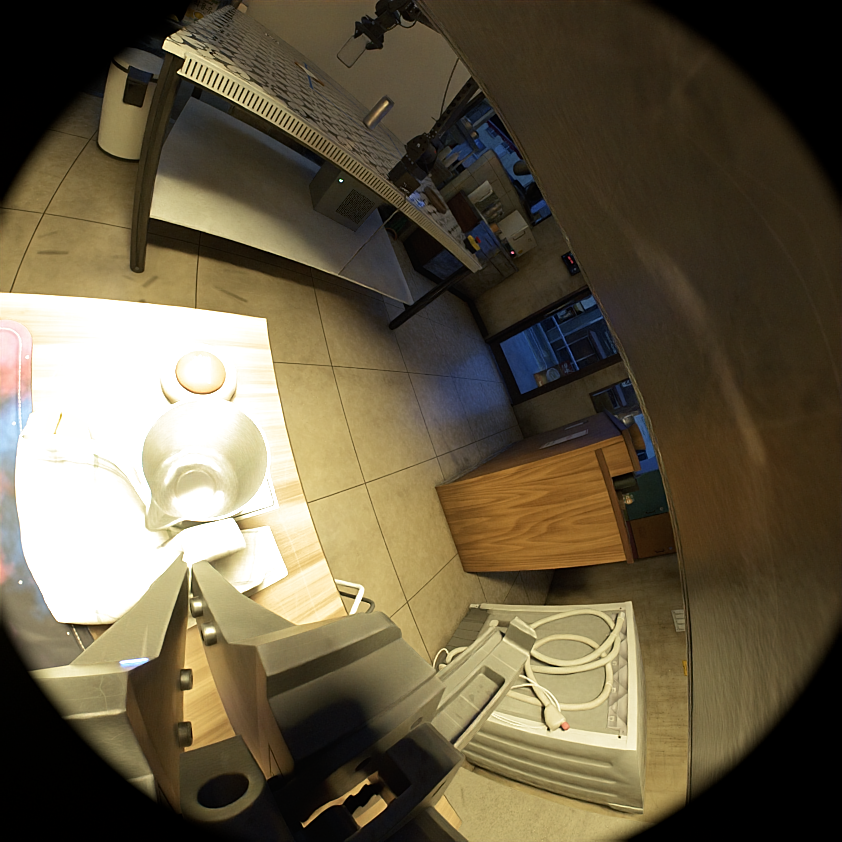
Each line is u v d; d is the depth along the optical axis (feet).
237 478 0.553
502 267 9.092
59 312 0.323
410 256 8.163
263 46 1.436
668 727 1.991
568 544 3.397
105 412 0.383
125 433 0.408
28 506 0.194
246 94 1.065
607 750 1.222
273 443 0.695
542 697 1.938
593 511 3.181
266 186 3.057
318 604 0.606
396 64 2.971
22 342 0.251
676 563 5.508
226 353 0.662
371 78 3.135
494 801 0.955
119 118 1.381
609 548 3.036
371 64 2.878
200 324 0.618
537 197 7.826
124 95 1.169
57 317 0.319
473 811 0.911
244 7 1.340
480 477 4.254
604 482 3.089
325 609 0.613
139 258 1.874
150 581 0.213
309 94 1.764
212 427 0.426
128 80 1.032
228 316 0.697
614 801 1.151
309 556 0.648
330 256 3.707
